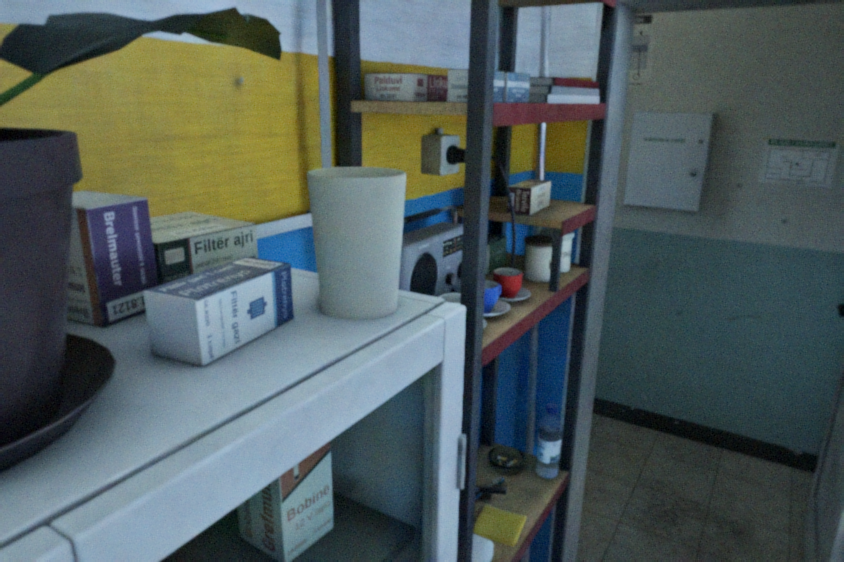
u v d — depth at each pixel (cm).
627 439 336.4
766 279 297.5
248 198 89.2
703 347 321.0
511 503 156.8
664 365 334.2
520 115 99.2
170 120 76.0
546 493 161.0
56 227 32.1
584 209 142.4
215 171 83.3
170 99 75.5
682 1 158.0
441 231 121.1
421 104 92.9
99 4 66.2
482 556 130.5
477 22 85.0
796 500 286.9
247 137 87.1
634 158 301.1
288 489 58.0
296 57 92.8
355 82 99.6
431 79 102.8
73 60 36.9
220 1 79.4
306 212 100.5
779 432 311.8
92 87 67.1
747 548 255.5
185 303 41.8
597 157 144.8
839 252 279.0
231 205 86.7
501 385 192.8
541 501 157.8
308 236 101.9
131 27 43.1
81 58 36.8
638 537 260.9
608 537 260.6
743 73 281.3
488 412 179.5
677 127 287.6
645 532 264.0
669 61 296.0
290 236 98.2
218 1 79.2
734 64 282.3
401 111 95.1
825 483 239.8
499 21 149.5
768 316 301.1
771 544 258.0
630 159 302.2
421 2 119.2
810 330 293.0
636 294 332.6
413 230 130.8
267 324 49.0
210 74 80.0
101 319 49.5
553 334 194.2
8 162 27.4
